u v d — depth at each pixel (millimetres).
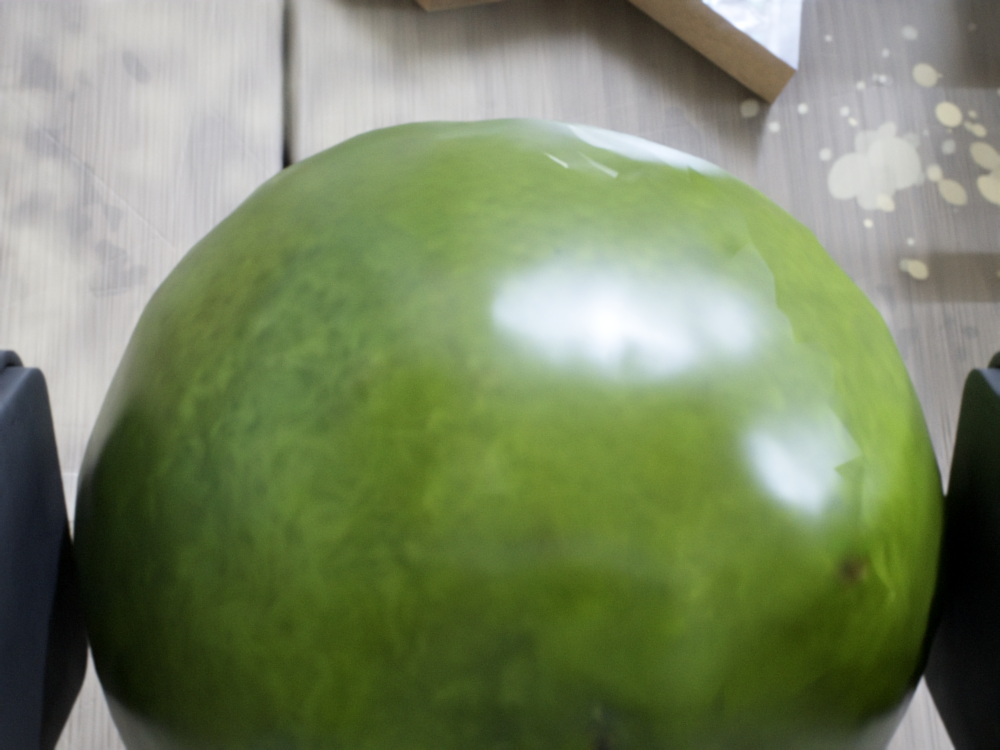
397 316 86
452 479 82
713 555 83
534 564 81
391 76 207
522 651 82
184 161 197
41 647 105
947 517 102
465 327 84
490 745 84
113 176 195
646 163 100
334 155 104
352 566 83
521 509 81
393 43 208
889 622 91
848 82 219
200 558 88
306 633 84
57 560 108
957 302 210
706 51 215
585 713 83
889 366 99
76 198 193
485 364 83
